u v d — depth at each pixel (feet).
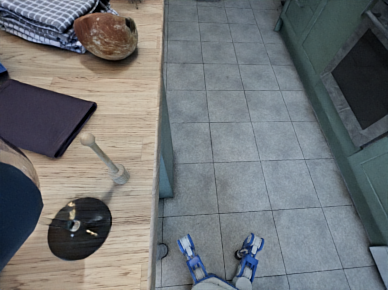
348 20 3.783
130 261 0.689
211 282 2.369
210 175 4.001
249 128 4.654
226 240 3.439
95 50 1.015
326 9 4.343
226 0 7.491
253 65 5.776
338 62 3.855
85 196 0.782
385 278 3.244
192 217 3.579
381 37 3.018
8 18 1.088
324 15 4.408
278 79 5.568
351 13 3.713
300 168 4.246
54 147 0.822
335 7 4.091
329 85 4.106
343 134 3.941
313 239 3.564
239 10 7.213
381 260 3.303
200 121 4.638
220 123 4.656
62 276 0.653
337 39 4.061
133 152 0.892
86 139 0.512
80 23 0.937
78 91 1.037
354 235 3.656
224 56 5.868
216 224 3.554
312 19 4.774
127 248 0.707
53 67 1.105
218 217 3.616
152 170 0.858
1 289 0.625
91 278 0.657
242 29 6.633
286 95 5.285
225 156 4.240
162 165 2.190
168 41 5.999
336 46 4.091
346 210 3.876
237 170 4.103
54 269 0.660
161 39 1.311
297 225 3.660
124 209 0.771
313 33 4.788
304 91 5.417
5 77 1.043
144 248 0.712
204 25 6.567
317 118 4.953
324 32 4.422
